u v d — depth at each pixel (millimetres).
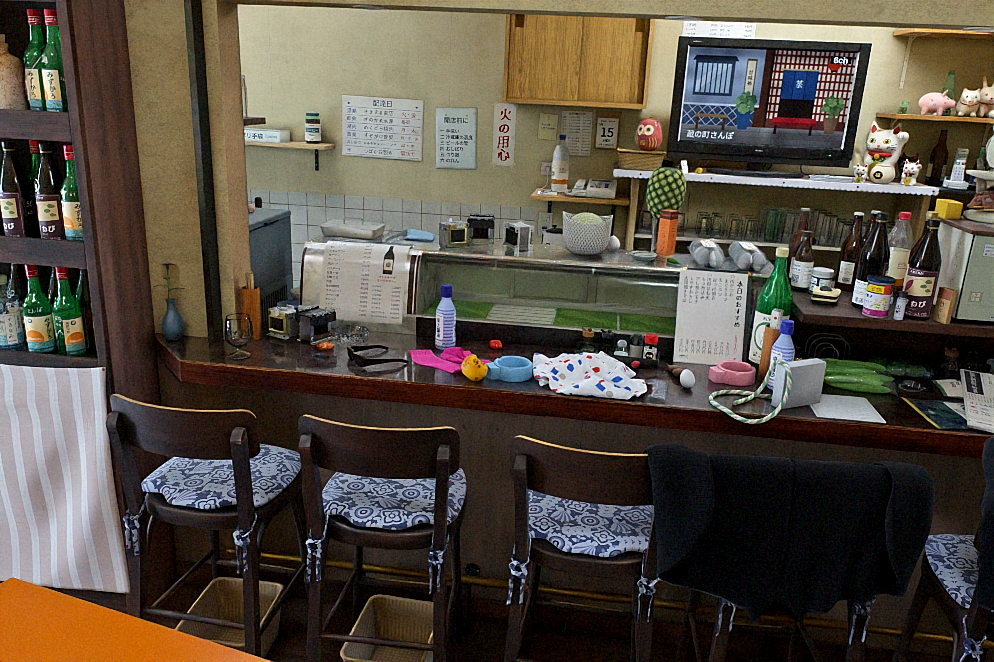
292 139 4014
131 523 2169
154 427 2018
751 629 2407
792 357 2282
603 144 3786
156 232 2471
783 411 2163
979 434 2072
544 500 2203
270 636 2506
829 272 2485
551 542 2034
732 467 1818
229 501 2142
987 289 2206
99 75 2190
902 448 2109
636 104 3425
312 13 3818
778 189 3759
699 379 2378
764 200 3783
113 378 2373
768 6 2046
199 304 2524
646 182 3834
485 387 2235
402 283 2650
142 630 1592
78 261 2252
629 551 2042
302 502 2468
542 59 3429
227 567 2791
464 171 3941
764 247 3848
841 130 3395
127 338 2425
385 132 3936
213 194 2402
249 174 4100
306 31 3847
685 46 3373
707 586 1897
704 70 3400
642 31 3359
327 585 2751
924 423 2126
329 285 2682
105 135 2237
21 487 2510
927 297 2241
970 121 3324
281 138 3899
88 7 2121
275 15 3845
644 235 3625
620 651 2594
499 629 2672
